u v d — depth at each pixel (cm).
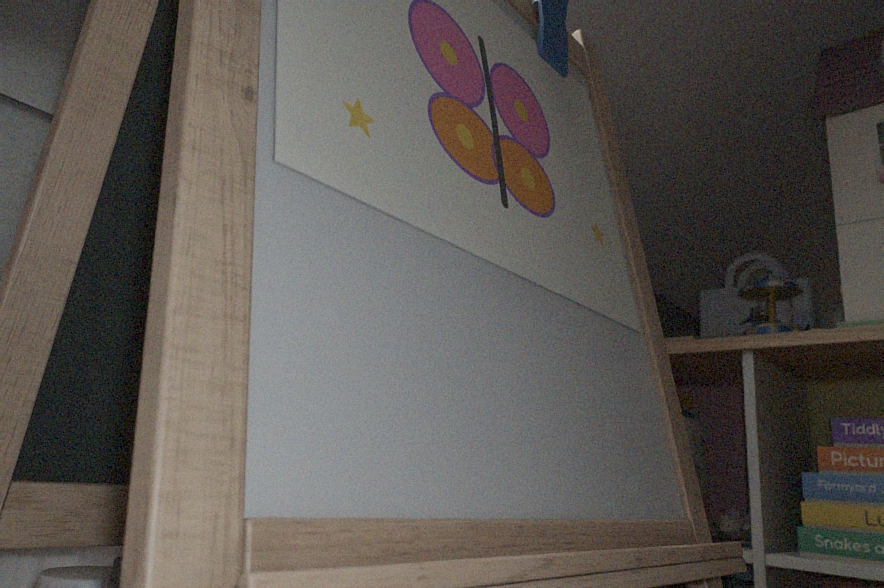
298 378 29.6
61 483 45.3
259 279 29.8
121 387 48.1
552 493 42.2
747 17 130.0
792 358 118.0
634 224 70.3
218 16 32.5
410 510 32.2
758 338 112.5
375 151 39.4
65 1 75.7
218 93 30.8
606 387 53.4
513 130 55.6
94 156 45.1
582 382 50.5
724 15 127.1
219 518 23.9
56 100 73.6
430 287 39.5
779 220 193.4
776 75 146.2
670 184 158.7
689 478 58.8
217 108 30.4
